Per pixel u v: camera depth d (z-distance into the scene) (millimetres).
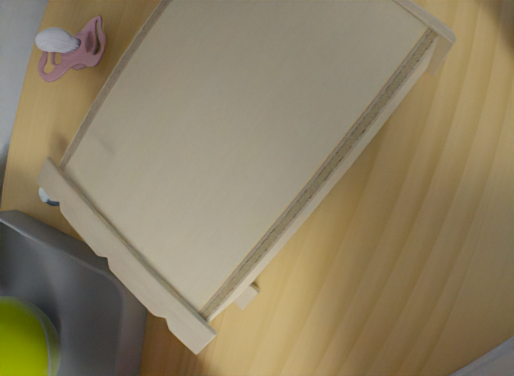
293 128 134
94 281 217
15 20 233
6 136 263
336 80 128
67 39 198
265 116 136
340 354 189
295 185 135
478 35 164
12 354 176
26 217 233
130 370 207
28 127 244
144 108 151
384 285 182
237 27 138
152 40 149
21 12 235
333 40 128
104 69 223
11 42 238
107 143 157
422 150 175
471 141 168
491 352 163
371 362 184
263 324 200
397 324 180
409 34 120
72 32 231
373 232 183
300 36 131
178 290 151
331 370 190
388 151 180
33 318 199
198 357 212
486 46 163
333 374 190
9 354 175
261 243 140
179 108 146
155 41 148
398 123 178
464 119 169
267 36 134
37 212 243
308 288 193
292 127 134
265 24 134
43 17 240
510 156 162
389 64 123
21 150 247
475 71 165
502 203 164
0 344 174
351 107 127
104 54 223
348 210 186
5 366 172
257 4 135
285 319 197
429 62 153
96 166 160
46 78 219
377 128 155
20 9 233
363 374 186
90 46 219
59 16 235
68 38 199
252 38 136
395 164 179
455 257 172
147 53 149
